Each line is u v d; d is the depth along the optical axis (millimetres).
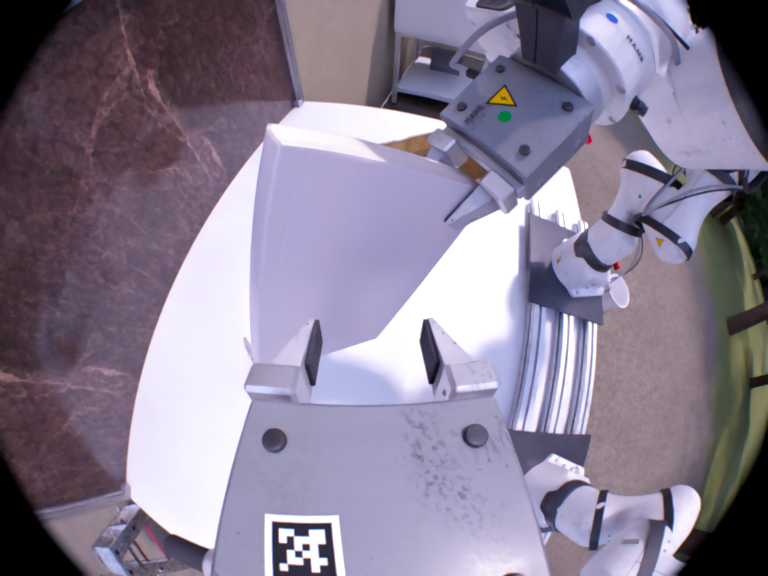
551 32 53
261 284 106
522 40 70
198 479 394
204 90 437
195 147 509
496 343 548
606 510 166
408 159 104
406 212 116
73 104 124
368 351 539
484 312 576
